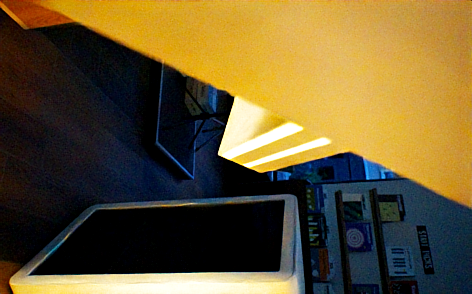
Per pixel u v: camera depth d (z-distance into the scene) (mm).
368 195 4608
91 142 1697
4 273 1171
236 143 91
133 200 2051
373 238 4419
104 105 1831
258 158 93
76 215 1549
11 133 1242
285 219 1288
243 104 100
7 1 1096
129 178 2025
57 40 1515
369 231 4448
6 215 1196
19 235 1242
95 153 1722
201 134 3466
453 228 4286
